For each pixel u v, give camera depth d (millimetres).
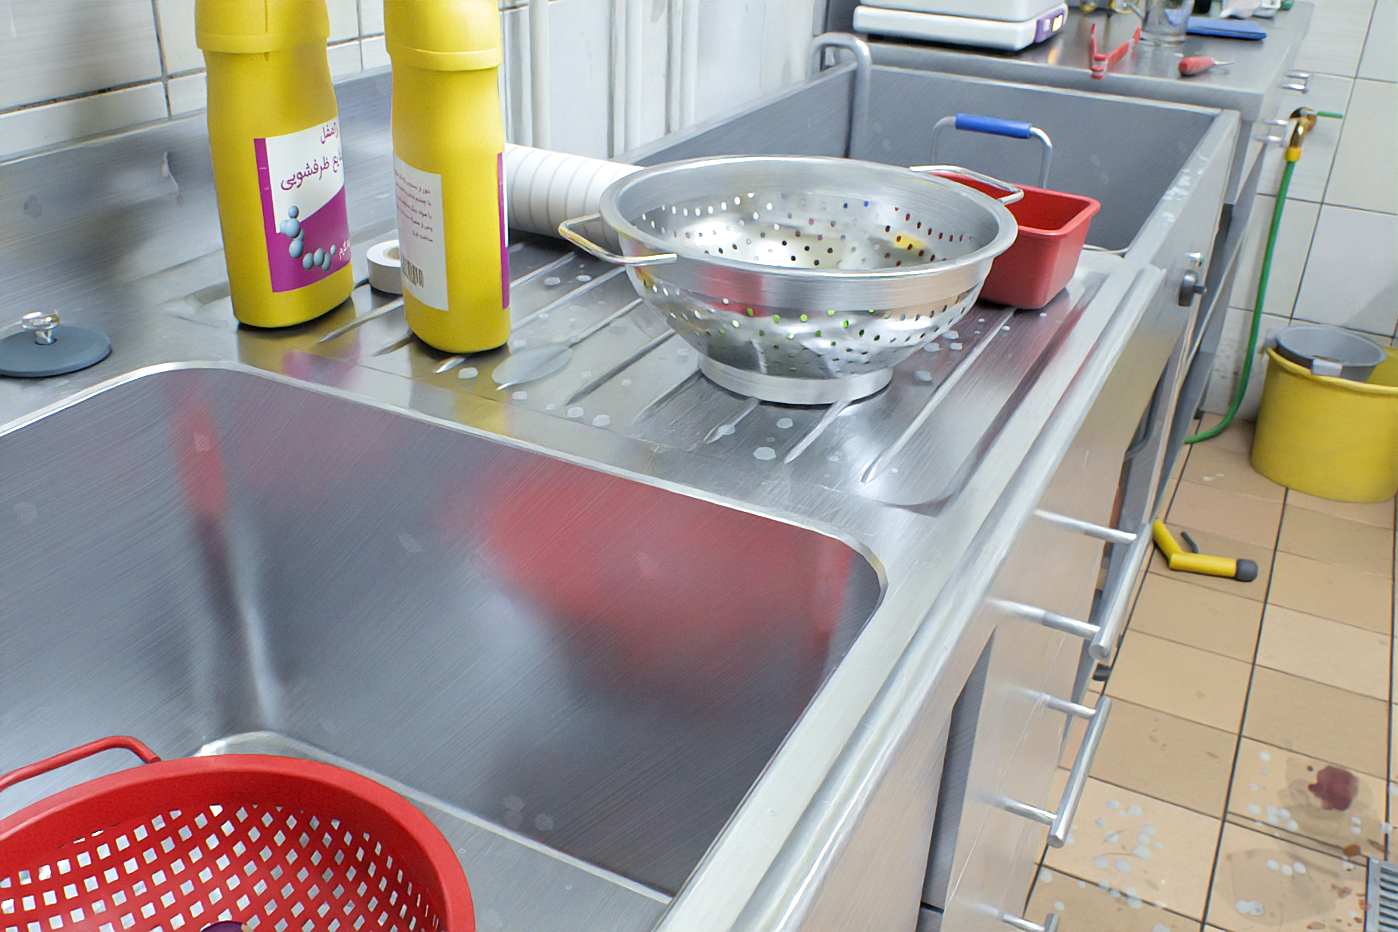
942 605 543
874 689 492
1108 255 1043
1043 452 675
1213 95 1638
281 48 733
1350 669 2018
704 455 661
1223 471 2615
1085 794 1737
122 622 754
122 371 725
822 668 627
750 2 1637
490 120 718
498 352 786
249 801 667
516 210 962
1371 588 2235
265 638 817
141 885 730
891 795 471
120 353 747
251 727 847
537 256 950
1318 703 1937
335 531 753
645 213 791
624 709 701
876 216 1048
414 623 751
